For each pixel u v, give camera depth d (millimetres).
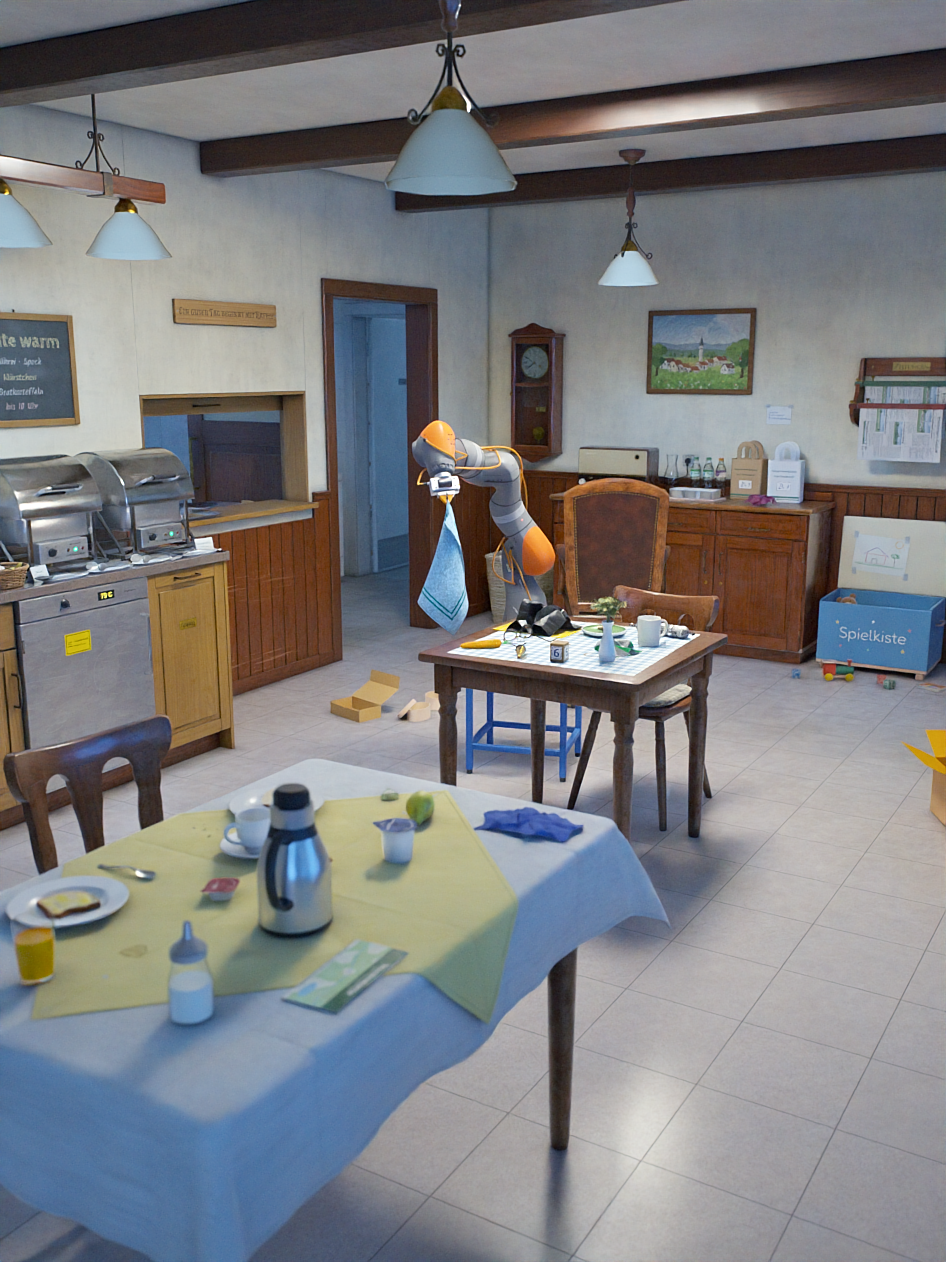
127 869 2295
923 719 5893
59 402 5162
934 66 4059
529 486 8156
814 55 4120
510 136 4882
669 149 5887
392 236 7078
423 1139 2703
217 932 2040
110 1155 1625
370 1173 2591
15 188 4882
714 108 4450
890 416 6712
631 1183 2560
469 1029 2039
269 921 2015
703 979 3402
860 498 7052
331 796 2684
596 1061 3003
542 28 3776
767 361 7199
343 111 5004
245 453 7184
